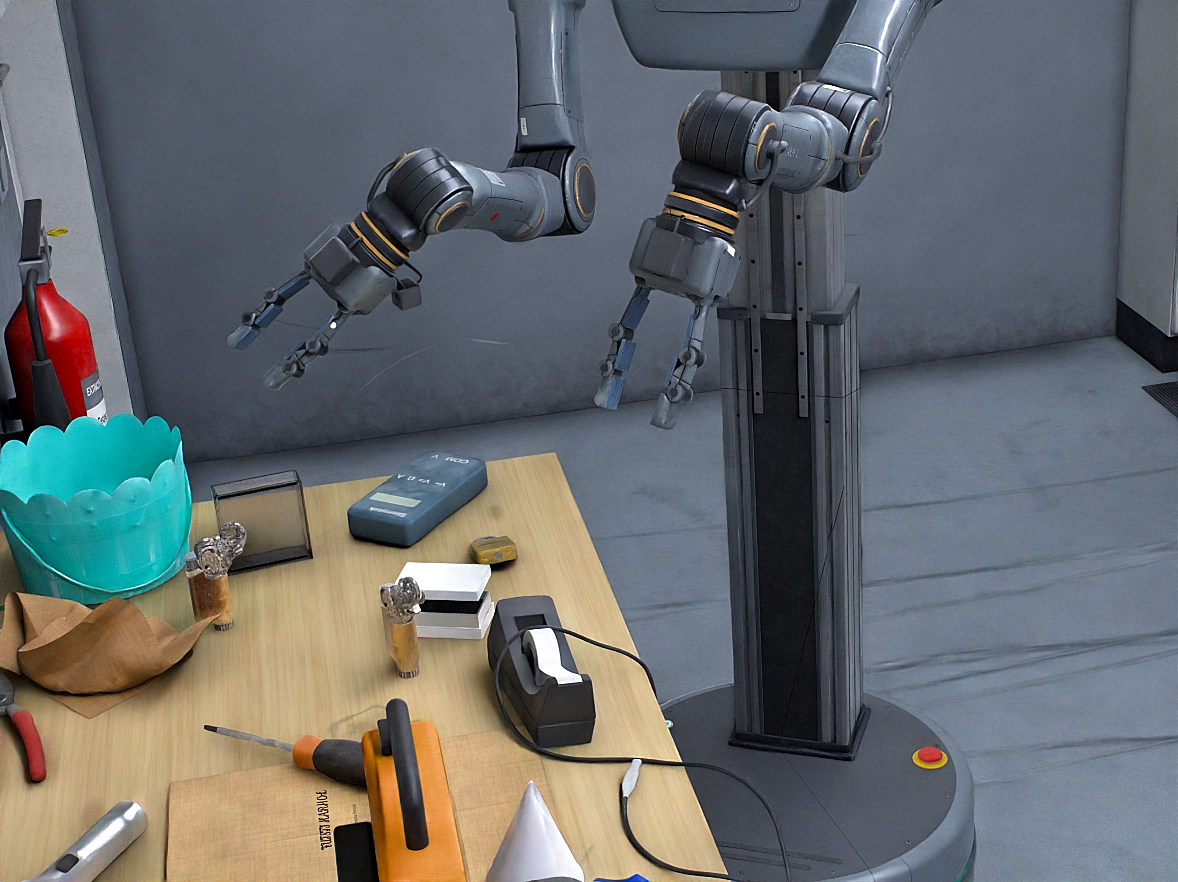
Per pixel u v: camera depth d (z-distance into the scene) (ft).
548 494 6.414
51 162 11.998
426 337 13.983
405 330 13.930
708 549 12.212
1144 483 12.627
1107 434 13.367
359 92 13.157
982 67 13.922
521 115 6.794
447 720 5.166
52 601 5.601
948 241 14.442
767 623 8.340
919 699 10.423
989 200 14.366
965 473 12.959
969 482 12.828
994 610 11.246
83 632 5.363
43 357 7.293
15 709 5.305
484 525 6.235
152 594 5.959
